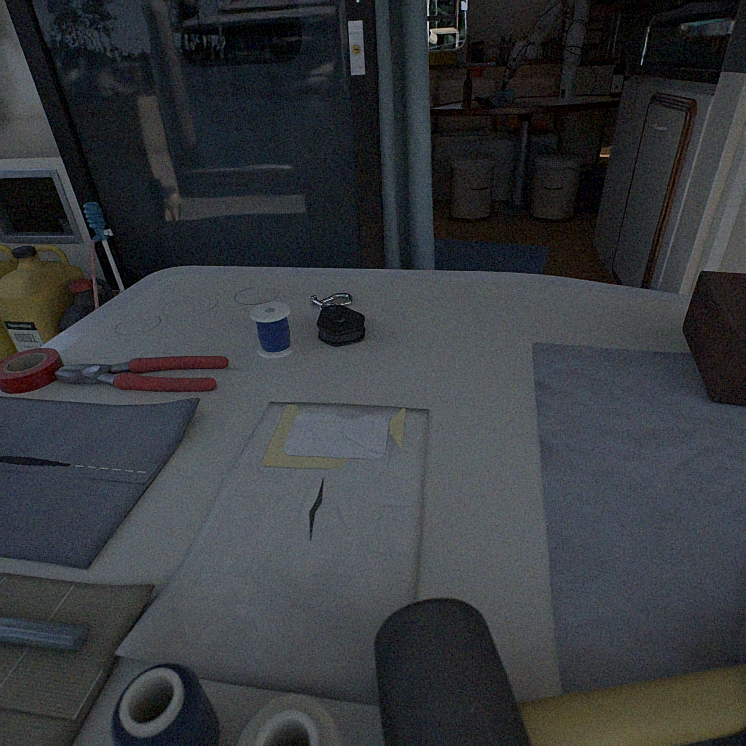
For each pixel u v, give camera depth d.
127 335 0.585
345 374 0.488
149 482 0.368
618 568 0.290
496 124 4.157
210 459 0.390
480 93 4.051
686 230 1.544
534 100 3.393
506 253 2.809
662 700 0.201
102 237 1.600
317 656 0.255
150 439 0.409
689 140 1.538
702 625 0.258
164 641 0.259
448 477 0.361
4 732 0.230
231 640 0.264
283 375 0.492
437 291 0.650
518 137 3.719
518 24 4.050
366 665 0.250
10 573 0.308
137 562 0.311
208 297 0.672
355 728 0.227
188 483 0.369
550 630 0.261
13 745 0.226
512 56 3.004
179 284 0.719
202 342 0.560
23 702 0.239
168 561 0.310
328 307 0.580
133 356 0.540
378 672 0.213
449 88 4.080
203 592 0.290
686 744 0.214
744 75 1.253
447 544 0.311
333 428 0.412
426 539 0.315
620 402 0.426
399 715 0.189
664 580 0.282
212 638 0.265
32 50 1.492
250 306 0.639
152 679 0.203
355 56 1.344
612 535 0.310
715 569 0.286
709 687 0.205
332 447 0.392
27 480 0.375
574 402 0.429
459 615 0.214
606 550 0.301
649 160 1.839
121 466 0.383
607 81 3.536
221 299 0.663
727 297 0.433
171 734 0.187
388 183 1.765
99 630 0.269
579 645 0.253
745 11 1.263
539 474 0.359
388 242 1.890
